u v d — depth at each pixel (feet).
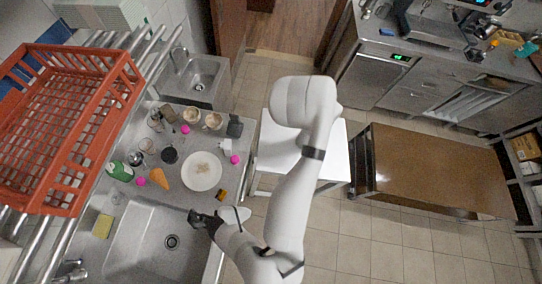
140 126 3.338
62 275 2.146
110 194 2.813
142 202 3.084
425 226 4.960
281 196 0.960
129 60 1.295
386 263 4.608
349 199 5.420
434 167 4.296
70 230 1.071
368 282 4.438
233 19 5.281
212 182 2.834
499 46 4.316
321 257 4.771
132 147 3.166
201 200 2.766
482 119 5.306
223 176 2.920
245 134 3.228
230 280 4.601
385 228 5.006
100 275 2.314
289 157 2.957
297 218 0.925
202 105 3.743
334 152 2.974
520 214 4.913
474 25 4.031
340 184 2.945
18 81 1.394
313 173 0.921
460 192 3.990
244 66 7.866
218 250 2.464
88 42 1.873
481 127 5.605
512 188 5.291
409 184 4.138
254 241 1.227
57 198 1.096
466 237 4.746
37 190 0.820
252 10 9.748
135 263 3.062
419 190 4.064
